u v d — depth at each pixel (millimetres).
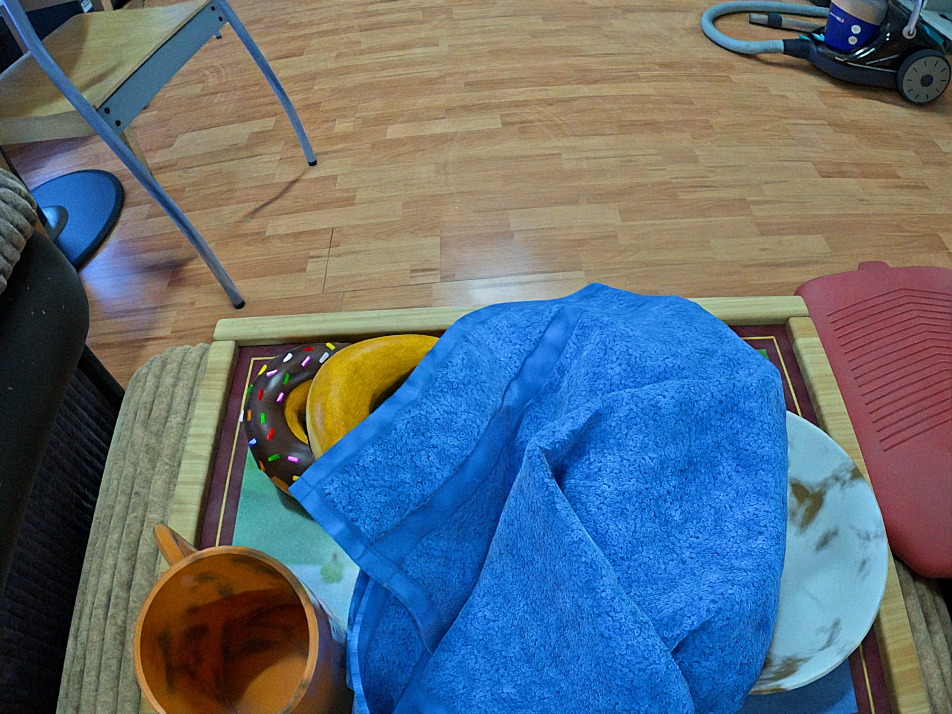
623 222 1210
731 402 273
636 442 270
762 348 404
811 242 1151
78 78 894
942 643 310
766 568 233
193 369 475
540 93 1535
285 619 305
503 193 1287
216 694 266
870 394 395
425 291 1130
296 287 1161
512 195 1281
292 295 1149
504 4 1932
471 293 1119
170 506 399
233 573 259
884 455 366
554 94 1528
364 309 1114
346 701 261
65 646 411
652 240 1174
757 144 1360
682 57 1640
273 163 1429
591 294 404
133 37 978
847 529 281
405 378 306
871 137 1379
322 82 1667
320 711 231
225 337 415
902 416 377
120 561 374
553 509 245
